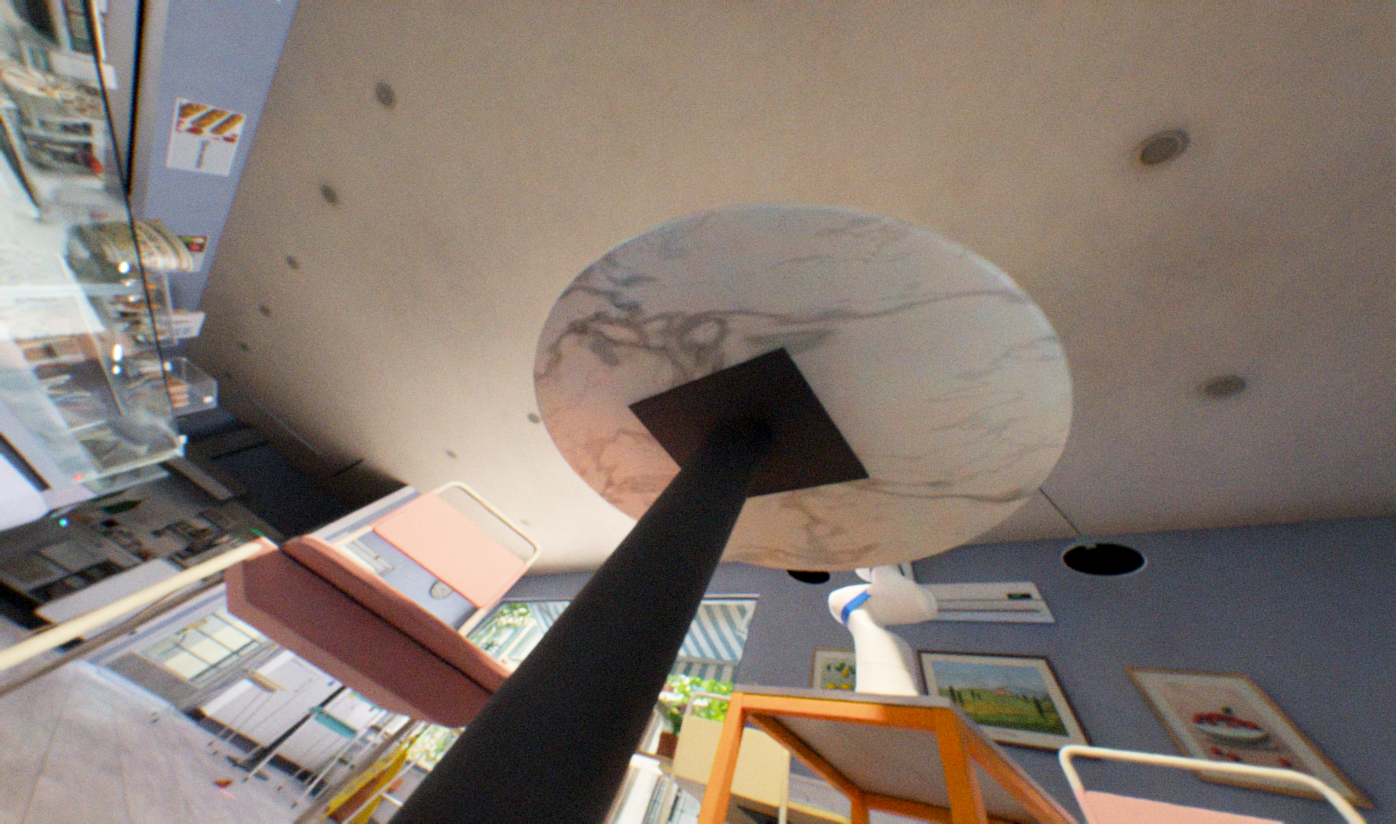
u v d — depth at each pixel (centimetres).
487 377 406.6
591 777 13.7
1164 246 188.6
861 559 49.9
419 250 341.0
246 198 374.8
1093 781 172.8
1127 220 187.7
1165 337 207.7
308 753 390.5
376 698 50.6
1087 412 240.3
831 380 37.5
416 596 557.8
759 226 32.0
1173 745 172.8
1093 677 207.4
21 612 424.9
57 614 351.0
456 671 47.1
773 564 56.4
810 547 51.8
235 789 212.1
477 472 522.6
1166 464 242.2
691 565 23.1
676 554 23.2
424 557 77.6
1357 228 166.4
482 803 12.2
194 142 313.6
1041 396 32.3
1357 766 148.2
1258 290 186.5
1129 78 163.9
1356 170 158.2
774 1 185.2
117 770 143.7
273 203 366.8
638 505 59.0
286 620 39.8
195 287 480.4
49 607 349.5
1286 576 213.3
